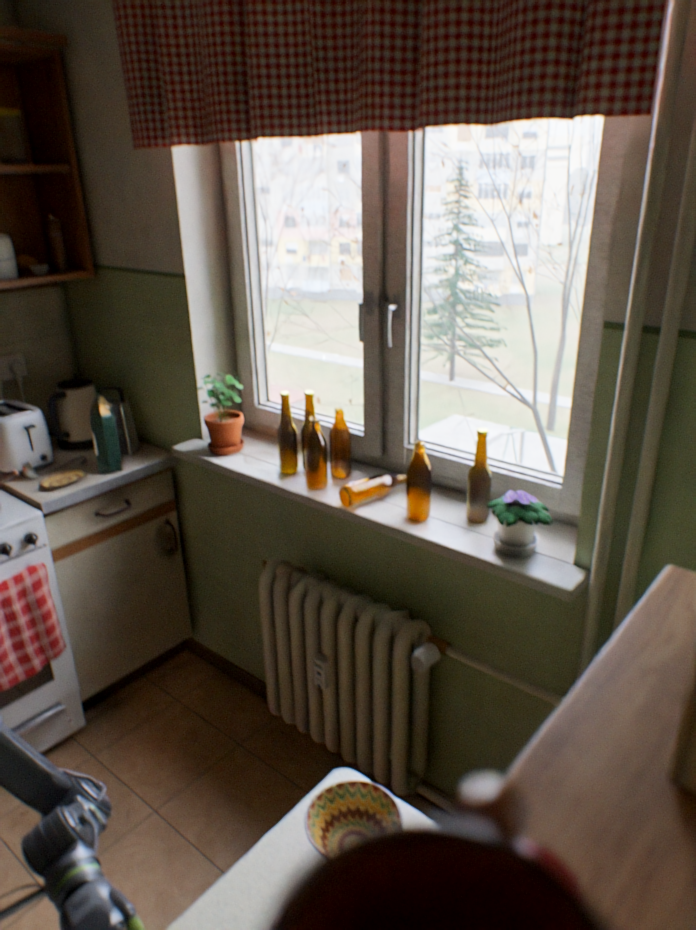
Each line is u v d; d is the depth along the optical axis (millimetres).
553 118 1125
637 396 1288
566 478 1594
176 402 2268
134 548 2337
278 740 2278
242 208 2008
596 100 1074
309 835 1022
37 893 835
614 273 1246
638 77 1046
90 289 2392
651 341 1242
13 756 1077
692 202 1082
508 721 1754
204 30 1531
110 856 1898
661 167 1098
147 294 2186
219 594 2467
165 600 2499
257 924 966
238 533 2271
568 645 1563
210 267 2095
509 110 1164
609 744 462
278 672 2103
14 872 1859
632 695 504
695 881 372
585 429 1526
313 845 1006
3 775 1068
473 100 1220
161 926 1717
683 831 400
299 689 2011
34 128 2240
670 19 1027
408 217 1653
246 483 2158
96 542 2214
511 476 1689
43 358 2505
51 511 2021
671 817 409
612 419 1333
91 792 1139
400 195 1645
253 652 2440
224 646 2558
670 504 1311
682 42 1032
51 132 2186
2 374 2386
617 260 1236
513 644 1665
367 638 1757
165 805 2049
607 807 416
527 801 421
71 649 2239
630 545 1328
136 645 2445
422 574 1789
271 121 1490
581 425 1530
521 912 170
